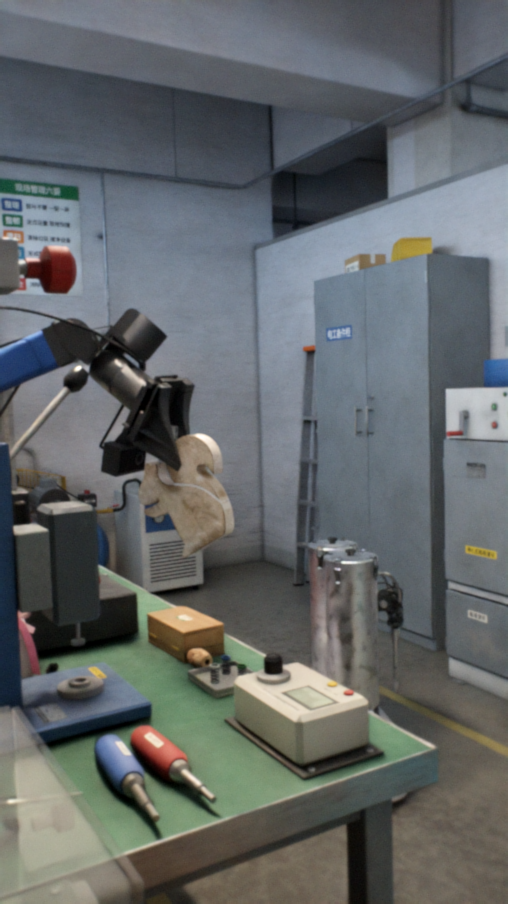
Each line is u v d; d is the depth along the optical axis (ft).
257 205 17.788
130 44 10.530
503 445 9.532
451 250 12.503
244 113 17.506
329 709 2.825
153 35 10.490
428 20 12.870
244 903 6.060
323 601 7.956
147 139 16.385
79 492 16.015
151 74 11.538
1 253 1.414
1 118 14.891
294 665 3.269
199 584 16.202
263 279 17.560
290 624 13.244
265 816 2.548
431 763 2.910
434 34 12.949
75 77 15.562
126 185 16.203
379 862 2.941
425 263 11.246
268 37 11.376
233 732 3.109
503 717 9.296
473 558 10.084
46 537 3.172
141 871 2.334
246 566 17.738
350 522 13.201
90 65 11.159
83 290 15.853
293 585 15.883
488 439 9.817
